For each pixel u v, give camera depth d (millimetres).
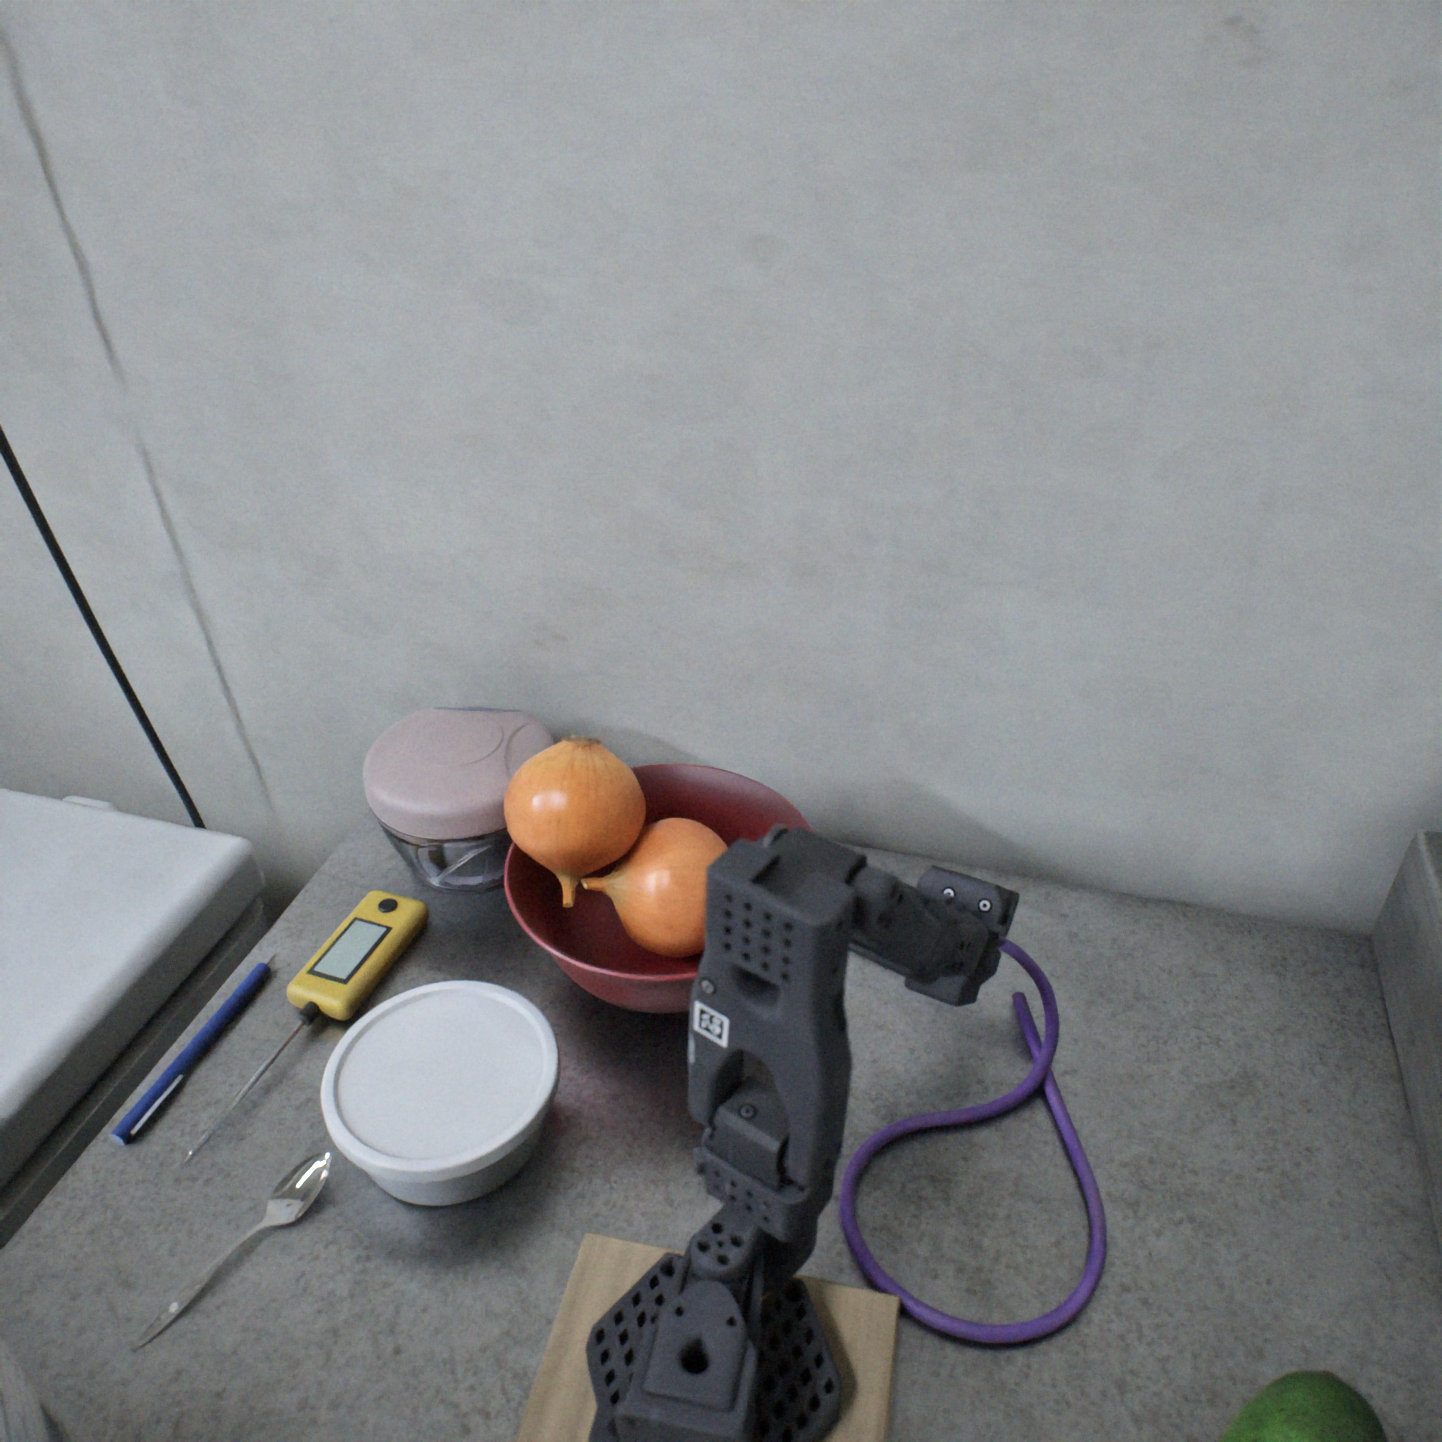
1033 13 532
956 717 754
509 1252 572
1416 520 609
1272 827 735
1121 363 606
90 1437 505
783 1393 489
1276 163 539
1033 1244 573
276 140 665
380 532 800
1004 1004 697
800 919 391
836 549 711
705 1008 444
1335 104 520
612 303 664
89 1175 608
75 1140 754
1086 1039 676
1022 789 771
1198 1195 594
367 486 782
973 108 560
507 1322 544
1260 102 527
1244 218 554
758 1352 471
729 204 616
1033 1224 582
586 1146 620
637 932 677
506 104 619
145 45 656
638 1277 549
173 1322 545
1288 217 549
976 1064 662
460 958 731
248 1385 522
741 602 751
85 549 887
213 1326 543
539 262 662
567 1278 561
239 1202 595
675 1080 654
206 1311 549
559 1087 651
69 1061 738
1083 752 742
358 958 706
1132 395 613
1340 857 733
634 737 839
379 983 715
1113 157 555
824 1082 424
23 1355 533
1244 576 650
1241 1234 577
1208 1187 598
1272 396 595
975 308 611
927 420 651
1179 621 676
